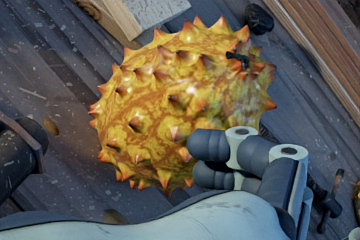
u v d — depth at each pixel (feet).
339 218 1.561
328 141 1.657
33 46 1.091
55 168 1.031
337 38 1.679
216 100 0.810
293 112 1.586
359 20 8.249
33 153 0.753
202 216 0.412
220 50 0.826
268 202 0.469
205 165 0.662
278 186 0.493
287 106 1.577
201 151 0.627
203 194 0.442
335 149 1.668
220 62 0.811
